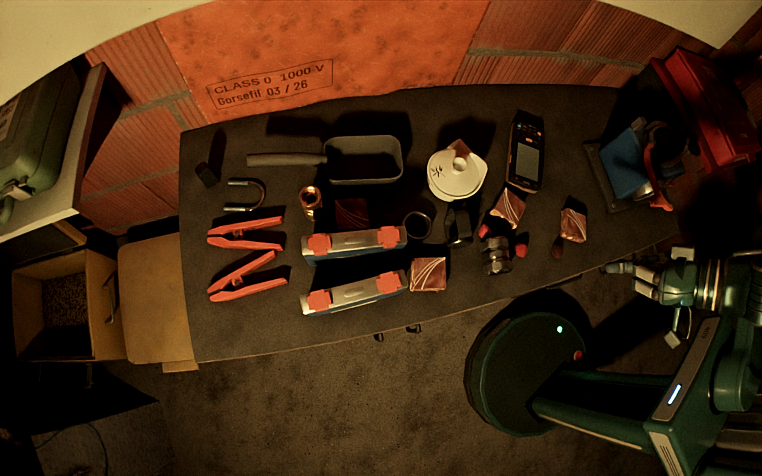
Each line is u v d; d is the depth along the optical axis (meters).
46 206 0.287
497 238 0.540
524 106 0.689
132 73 0.411
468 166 0.559
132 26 0.148
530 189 0.610
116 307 0.827
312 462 1.201
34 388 1.053
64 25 0.115
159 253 0.823
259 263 0.526
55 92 0.269
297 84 0.454
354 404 1.296
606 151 0.632
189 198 0.564
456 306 0.553
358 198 0.568
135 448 0.872
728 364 0.321
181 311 0.787
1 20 0.074
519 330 1.199
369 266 0.560
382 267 0.561
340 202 0.563
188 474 1.103
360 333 0.528
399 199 0.597
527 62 0.635
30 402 1.015
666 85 0.602
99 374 1.177
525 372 1.153
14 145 0.217
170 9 0.151
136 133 0.551
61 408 0.816
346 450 1.232
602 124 0.708
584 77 0.710
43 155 0.257
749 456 0.206
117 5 0.128
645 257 0.343
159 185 0.767
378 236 0.476
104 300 0.769
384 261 0.564
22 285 0.705
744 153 0.478
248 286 0.513
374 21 0.372
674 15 0.203
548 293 1.502
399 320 0.539
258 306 0.524
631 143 0.551
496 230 0.597
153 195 0.804
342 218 0.555
